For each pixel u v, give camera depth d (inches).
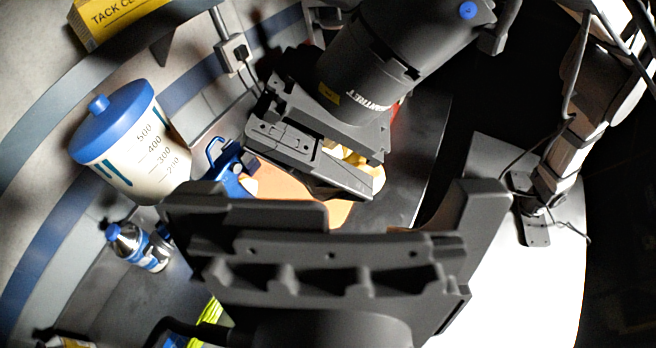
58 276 13.09
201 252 2.36
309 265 2.23
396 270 2.16
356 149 6.00
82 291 14.85
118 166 6.30
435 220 3.36
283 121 5.76
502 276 13.65
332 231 18.91
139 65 16.22
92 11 7.86
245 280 2.37
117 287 18.37
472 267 3.12
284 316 2.35
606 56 4.58
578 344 23.61
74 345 11.57
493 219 2.59
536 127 61.35
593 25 3.14
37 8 7.14
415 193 19.46
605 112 5.12
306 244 2.06
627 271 25.85
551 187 11.35
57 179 12.48
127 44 9.12
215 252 2.34
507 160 19.55
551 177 11.06
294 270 2.30
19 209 9.66
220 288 2.33
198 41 20.28
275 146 5.25
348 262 2.14
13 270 9.00
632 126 34.49
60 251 13.29
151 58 16.93
